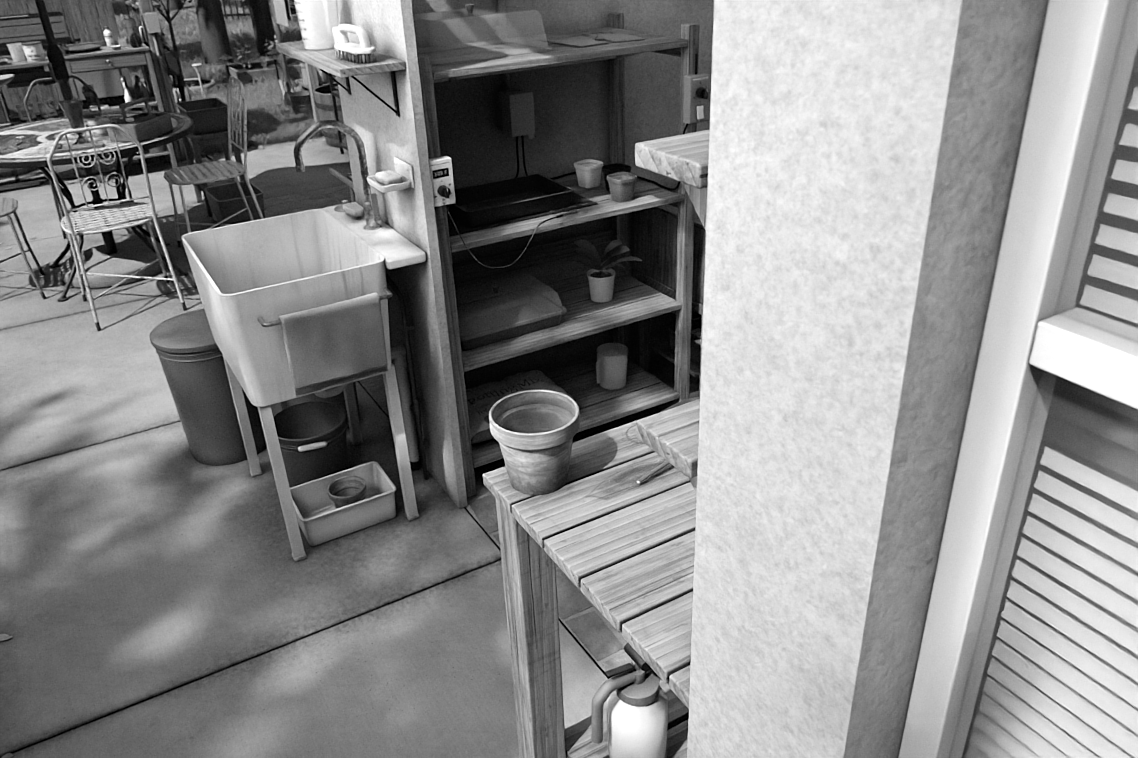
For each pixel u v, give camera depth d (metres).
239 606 2.508
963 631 0.674
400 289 2.785
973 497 0.631
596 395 3.249
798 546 0.705
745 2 0.594
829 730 0.736
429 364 2.738
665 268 3.272
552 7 2.901
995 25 0.481
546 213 2.759
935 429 0.607
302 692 2.225
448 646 2.345
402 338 2.909
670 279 3.263
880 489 0.609
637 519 1.349
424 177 2.372
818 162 0.577
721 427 0.752
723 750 0.904
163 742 2.104
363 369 2.442
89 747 2.099
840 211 0.572
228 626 2.439
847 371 0.605
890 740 0.762
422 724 2.125
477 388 3.145
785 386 0.666
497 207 2.659
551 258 3.244
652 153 0.817
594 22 2.998
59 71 4.394
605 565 1.261
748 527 0.758
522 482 1.403
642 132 3.268
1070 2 0.482
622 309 3.049
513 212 2.704
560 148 3.120
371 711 2.165
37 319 4.359
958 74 0.481
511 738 2.080
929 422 0.600
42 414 3.520
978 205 0.534
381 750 2.063
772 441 0.697
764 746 0.833
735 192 0.655
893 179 0.529
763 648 0.789
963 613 0.669
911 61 0.496
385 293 2.480
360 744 2.080
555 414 1.450
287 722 2.144
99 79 6.821
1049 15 0.494
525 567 1.482
